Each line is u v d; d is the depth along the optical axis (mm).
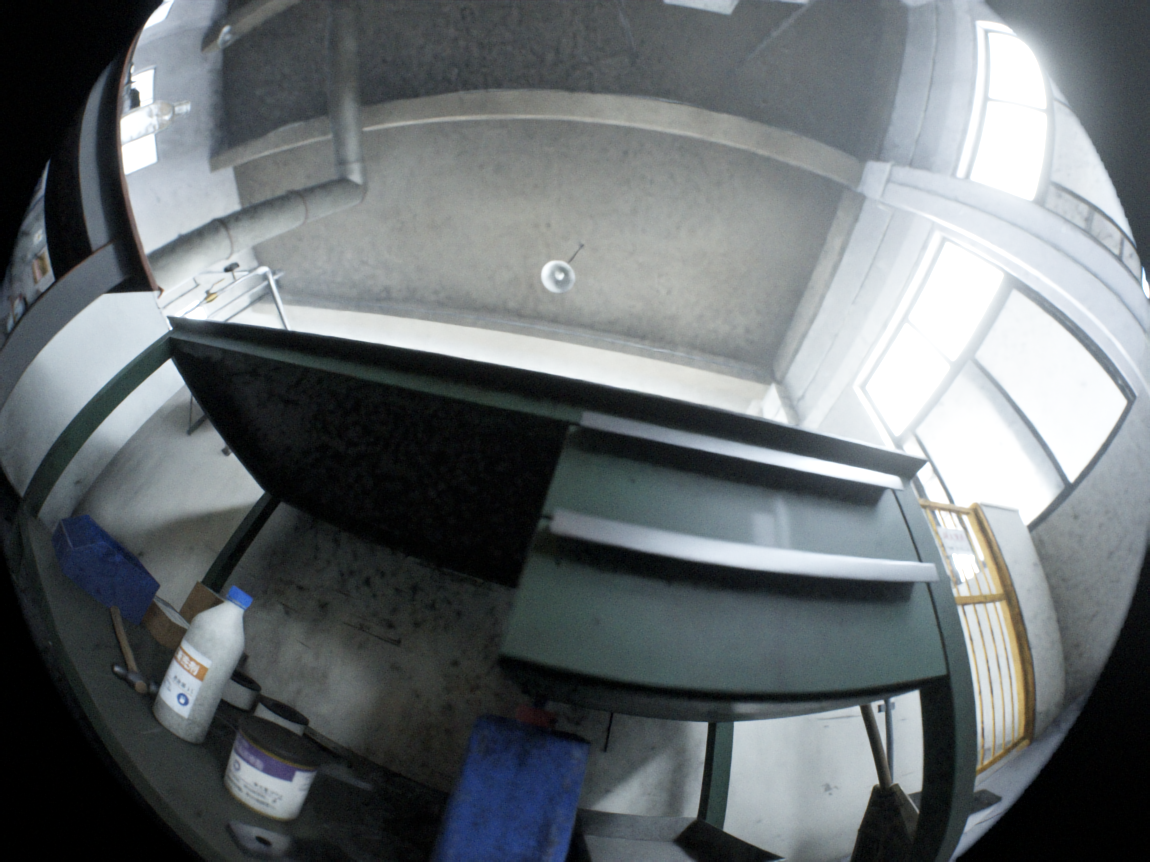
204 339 491
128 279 208
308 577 864
